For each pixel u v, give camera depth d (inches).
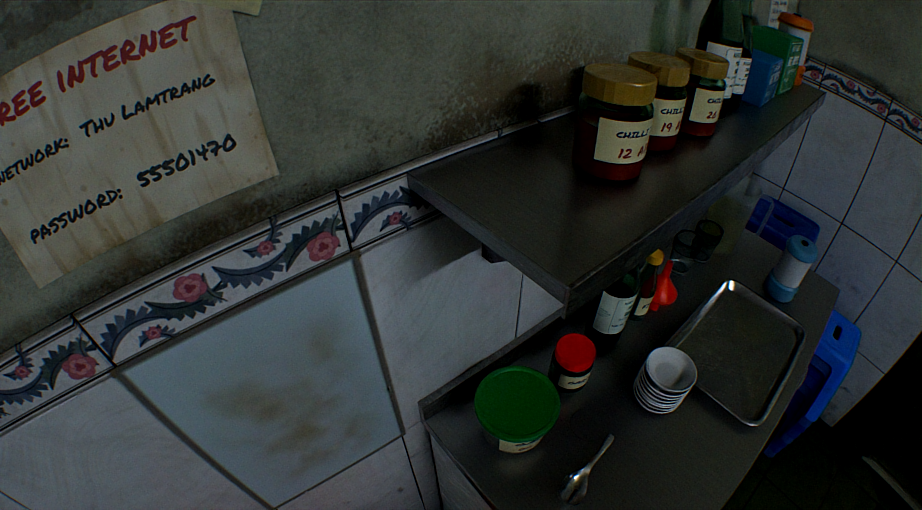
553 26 15.30
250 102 10.65
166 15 8.03
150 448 14.98
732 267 34.51
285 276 14.60
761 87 19.27
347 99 12.41
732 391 25.20
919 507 30.10
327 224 14.48
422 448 30.21
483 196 13.69
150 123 9.24
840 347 36.65
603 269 10.80
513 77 15.70
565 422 25.48
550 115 18.03
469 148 16.36
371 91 12.72
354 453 24.67
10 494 11.07
